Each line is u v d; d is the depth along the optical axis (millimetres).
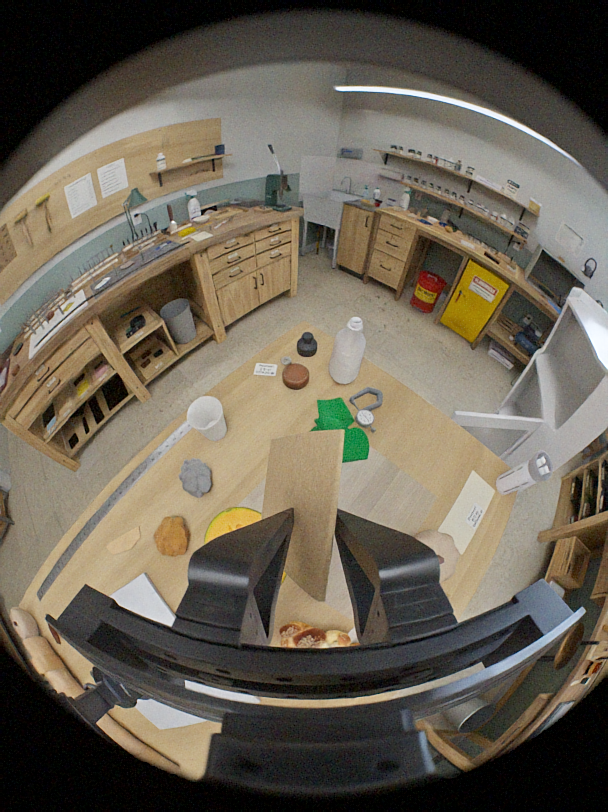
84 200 652
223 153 1094
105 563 345
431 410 633
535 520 1264
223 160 1235
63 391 1083
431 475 536
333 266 2642
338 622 358
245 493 489
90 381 1126
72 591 266
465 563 422
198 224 1340
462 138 1016
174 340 1712
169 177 1037
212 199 1477
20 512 845
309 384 646
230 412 586
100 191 705
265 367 664
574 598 659
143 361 1581
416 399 648
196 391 1653
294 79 755
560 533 969
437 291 2110
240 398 609
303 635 303
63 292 827
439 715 471
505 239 1551
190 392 1645
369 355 1947
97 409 1332
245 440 552
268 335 1984
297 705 230
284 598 380
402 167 1660
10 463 1019
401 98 926
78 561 321
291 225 1628
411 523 475
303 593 389
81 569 313
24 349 663
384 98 1005
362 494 506
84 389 1113
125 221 1049
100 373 1185
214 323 1721
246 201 1508
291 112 1133
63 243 731
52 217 523
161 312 1486
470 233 1775
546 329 1747
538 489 1400
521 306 1878
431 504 499
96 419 1291
